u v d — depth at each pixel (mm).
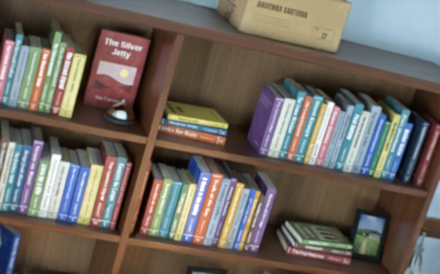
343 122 2891
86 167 2763
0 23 2816
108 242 2947
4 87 2637
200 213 2886
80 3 2541
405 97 3186
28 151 2710
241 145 2900
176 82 2996
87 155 2854
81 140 2993
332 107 2865
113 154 2787
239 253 2937
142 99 2877
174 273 3220
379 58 2950
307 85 2944
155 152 3060
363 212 3151
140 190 2775
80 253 3121
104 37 2796
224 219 2917
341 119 2888
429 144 2981
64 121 2660
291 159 2892
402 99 3186
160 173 2880
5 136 2685
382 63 2887
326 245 3063
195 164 2912
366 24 3085
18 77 2627
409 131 2953
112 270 2842
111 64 2828
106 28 2891
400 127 2939
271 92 2857
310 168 2878
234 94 3051
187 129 2816
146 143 2733
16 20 2824
